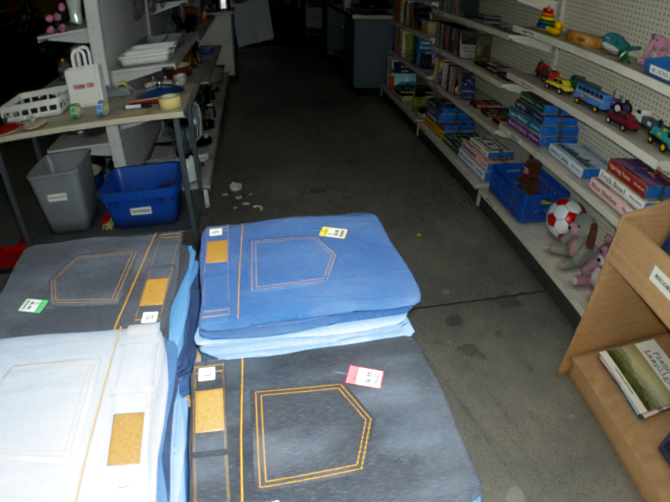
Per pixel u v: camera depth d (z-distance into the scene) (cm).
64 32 202.2
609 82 191.1
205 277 72.1
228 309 66.0
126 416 45.3
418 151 350.8
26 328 61.5
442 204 281.5
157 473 44.7
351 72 471.1
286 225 85.1
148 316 64.3
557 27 190.0
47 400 46.1
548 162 204.0
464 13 278.3
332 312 66.7
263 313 66.0
